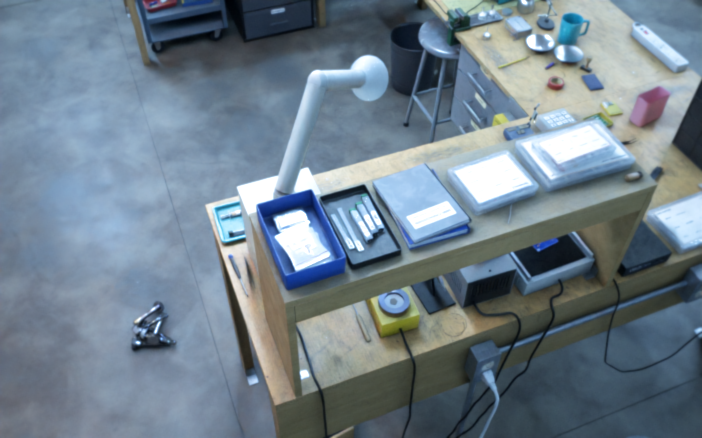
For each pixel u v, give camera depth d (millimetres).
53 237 3056
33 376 2602
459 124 2847
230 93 3738
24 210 3163
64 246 3023
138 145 3458
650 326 2760
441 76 3101
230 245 1911
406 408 2521
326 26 4172
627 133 2229
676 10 4309
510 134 2179
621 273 1838
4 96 3713
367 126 3562
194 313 2793
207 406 2524
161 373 2612
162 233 3074
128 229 3089
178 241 3044
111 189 3254
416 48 3767
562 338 1952
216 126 3557
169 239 3051
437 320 1750
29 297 2842
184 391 2563
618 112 2287
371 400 1769
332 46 4033
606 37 2591
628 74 2439
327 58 3954
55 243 3034
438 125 3569
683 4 4355
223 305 2819
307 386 1626
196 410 2513
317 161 3386
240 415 2501
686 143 2145
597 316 1886
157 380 2593
